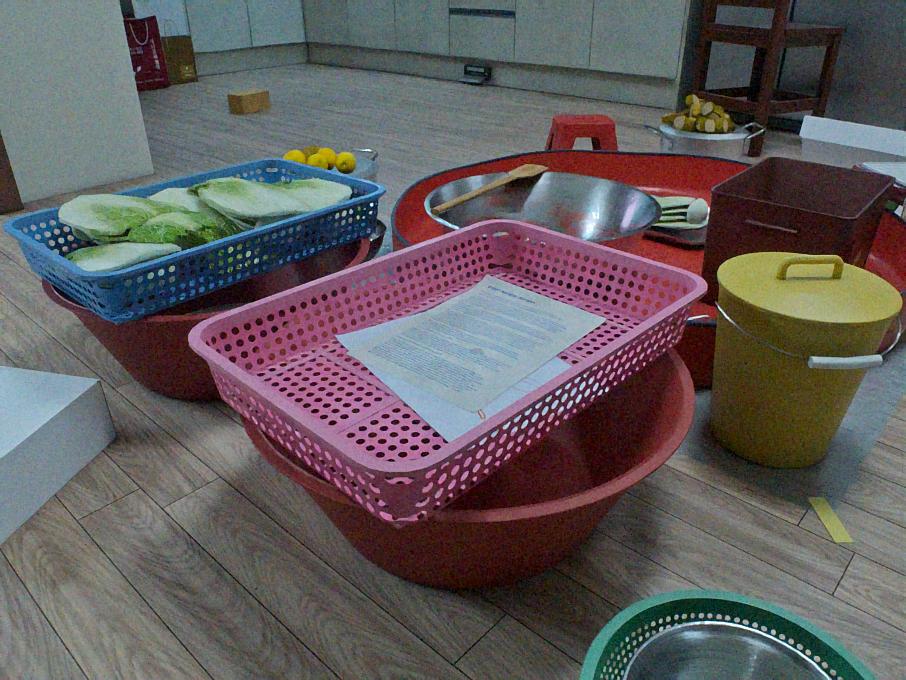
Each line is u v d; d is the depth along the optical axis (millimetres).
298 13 4911
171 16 4247
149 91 4064
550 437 1048
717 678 652
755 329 897
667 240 1769
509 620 763
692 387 810
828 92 2627
